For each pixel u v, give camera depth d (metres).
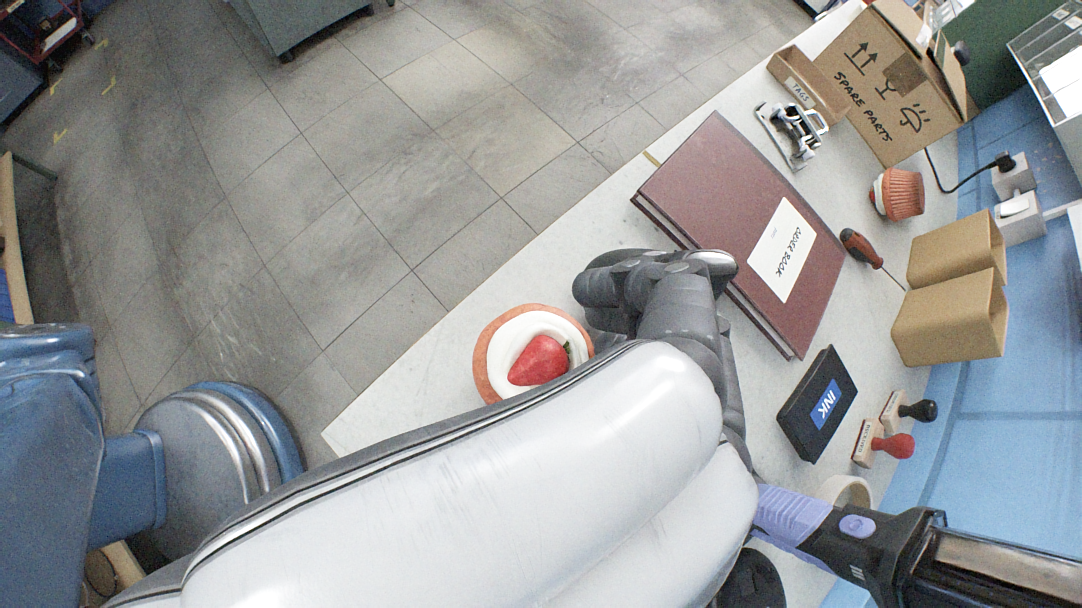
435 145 1.232
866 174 0.388
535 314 0.202
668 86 1.502
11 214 0.546
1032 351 0.204
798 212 0.310
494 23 1.422
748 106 0.360
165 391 0.864
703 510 0.053
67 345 0.153
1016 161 0.308
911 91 0.300
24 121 0.820
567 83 1.398
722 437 0.067
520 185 1.252
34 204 0.795
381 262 1.113
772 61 0.374
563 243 0.279
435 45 1.340
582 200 0.290
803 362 0.298
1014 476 0.160
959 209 0.456
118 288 0.879
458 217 1.189
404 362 0.241
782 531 0.162
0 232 0.521
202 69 1.128
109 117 0.977
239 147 1.095
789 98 0.384
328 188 1.131
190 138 1.059
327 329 1.037
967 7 0.385
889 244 0.366
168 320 0.917
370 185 1.159
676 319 0.073
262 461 0.739
